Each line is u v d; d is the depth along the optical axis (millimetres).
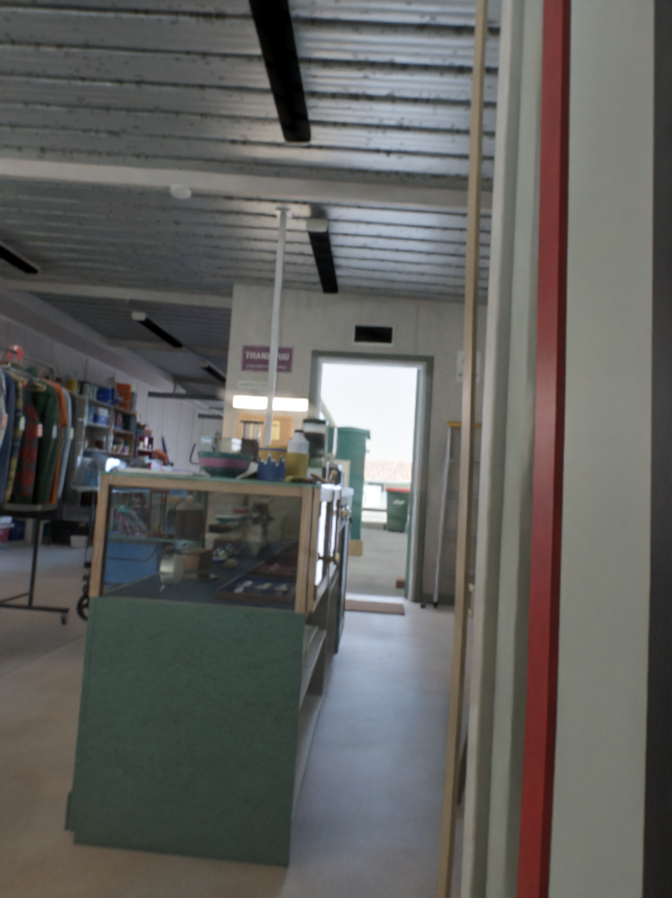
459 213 3585
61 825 1532
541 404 215
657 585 122
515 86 494
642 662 217
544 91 227
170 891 1313
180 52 2464
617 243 265
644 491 224
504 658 431
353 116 2739
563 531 316
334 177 3298
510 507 441
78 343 7992
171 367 9924
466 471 387
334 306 5244
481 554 480
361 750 2089
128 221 4182
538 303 224
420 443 5105
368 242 4107
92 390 8482
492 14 2088
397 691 2735
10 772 1783
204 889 1326
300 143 2807
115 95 2770
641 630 220
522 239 453
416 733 2268
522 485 409
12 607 3535
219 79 2581
